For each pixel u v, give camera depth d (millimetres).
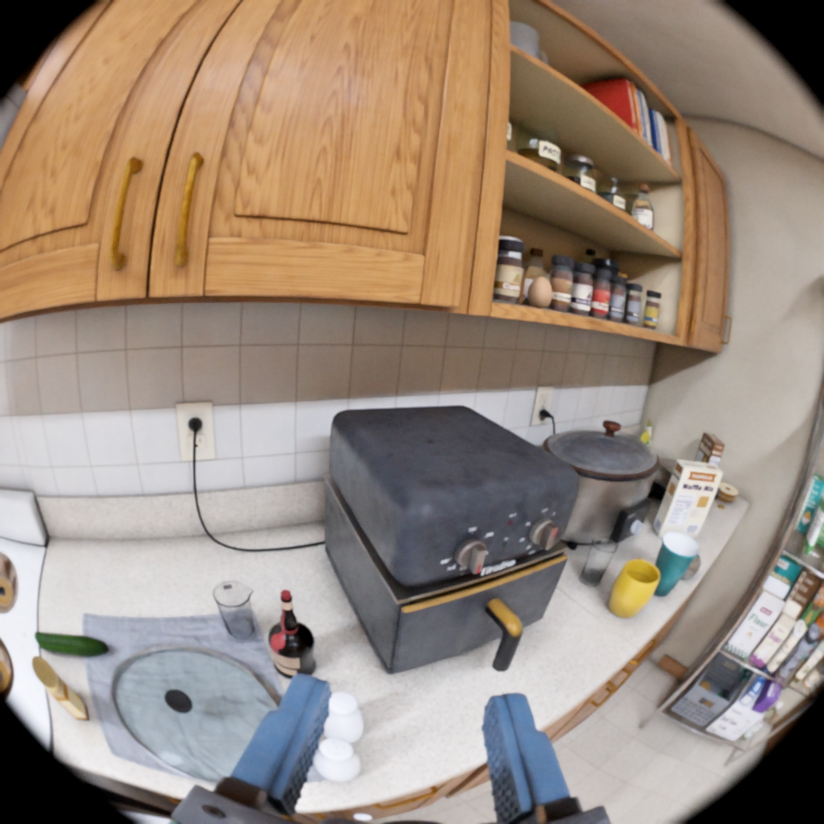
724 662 814
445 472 443
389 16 296
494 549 438
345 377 769
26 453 448
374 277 409
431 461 468
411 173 392
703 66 446
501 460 490
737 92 429
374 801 236
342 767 248
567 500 474
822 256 533
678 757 478
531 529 454
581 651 498
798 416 791
